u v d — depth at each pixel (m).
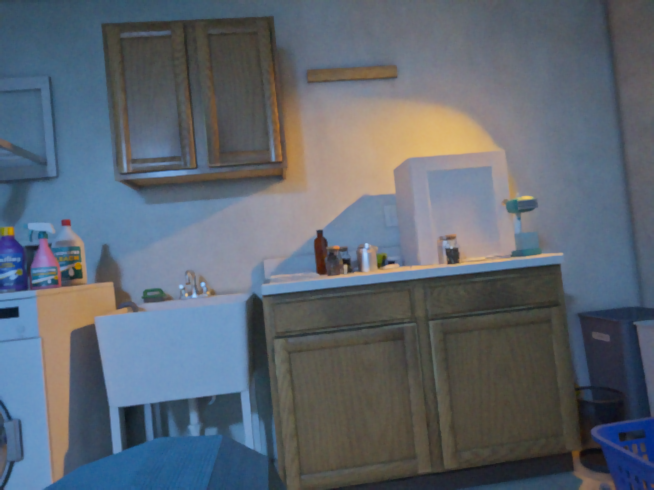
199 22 2.079
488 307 1.849
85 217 2.306
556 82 2.599
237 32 2.096
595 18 2.640
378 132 2.480
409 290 1.824
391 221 2.462
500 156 2.167
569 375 1.873
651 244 2.490
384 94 2.492
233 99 2.088
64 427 1.565
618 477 1.593
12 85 2.276
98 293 1.970
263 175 2.371
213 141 2.064
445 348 1.827
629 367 2.195
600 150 2.610
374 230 2.456
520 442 1.844
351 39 2.485
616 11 2.576
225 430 2.335
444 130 2.519
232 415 2.342
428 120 2.512
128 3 2.370
